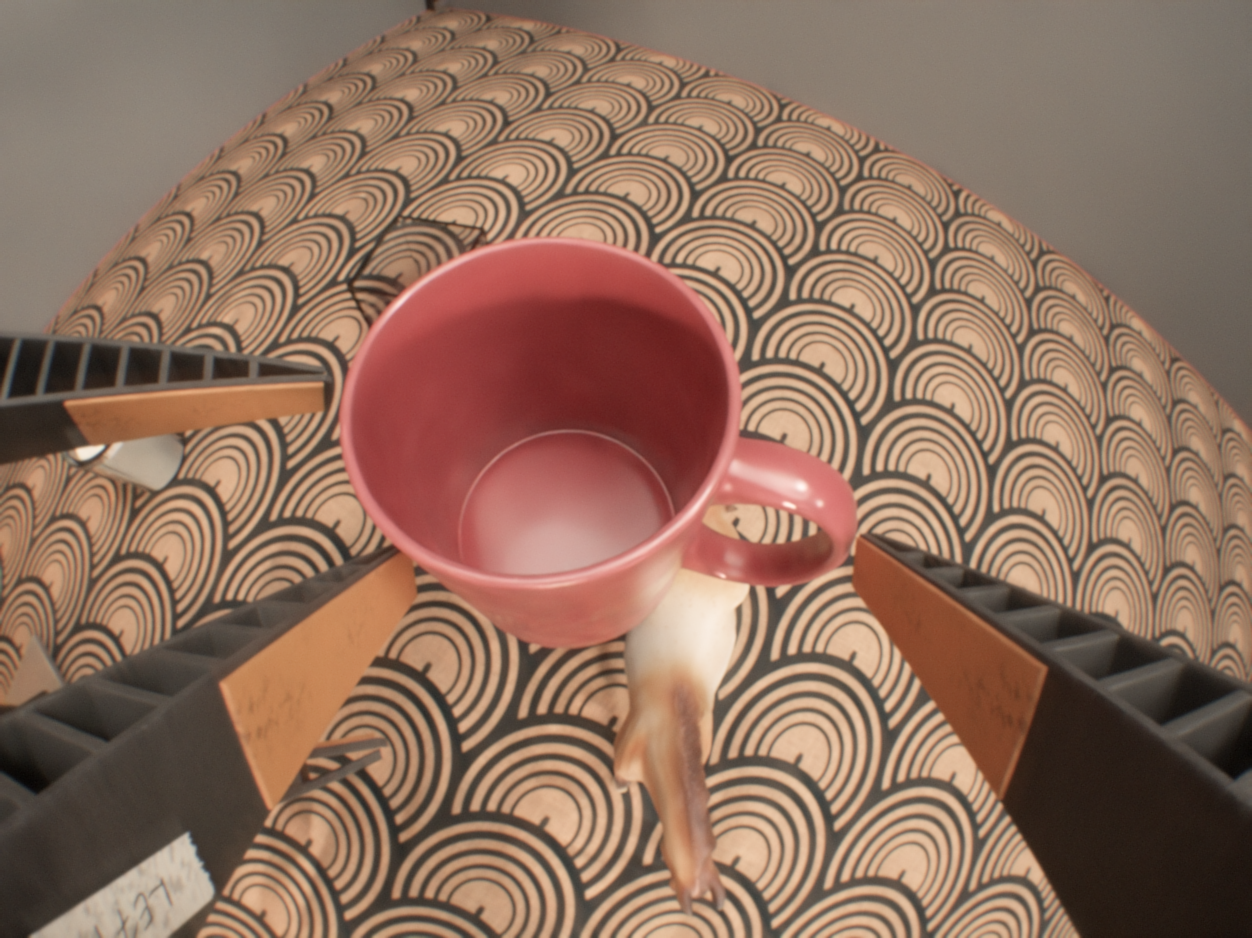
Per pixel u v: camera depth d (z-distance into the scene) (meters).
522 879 0.304
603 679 0.354
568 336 0.159
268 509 0.386
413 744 0.333
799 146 0.555
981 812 0.318
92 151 0.393
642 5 0.571
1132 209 0.413
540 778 0.329
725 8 0.524
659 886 0.305
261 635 0.072
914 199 0.535
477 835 0.314
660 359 0.149
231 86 0.514
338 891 0.291
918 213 0.526
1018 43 0.362
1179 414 0.455
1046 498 0.408
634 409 0.183
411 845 0.308
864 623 0.370
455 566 0.097
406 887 0.297
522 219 0.493
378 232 0.488
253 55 0.509
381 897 0.292
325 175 0.524
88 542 0.367
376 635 0.106
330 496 0.392
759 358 0.444
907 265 0.493
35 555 0.358
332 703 0.086
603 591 0.109
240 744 0.061
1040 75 0.375
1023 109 0.421
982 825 0.314
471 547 0.195
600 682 0.353
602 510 0.200
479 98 0.575
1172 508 0.410
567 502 0.201
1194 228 0.364
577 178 0.517
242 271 0.473
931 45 0.429
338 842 0.304
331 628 0.089
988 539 0.394
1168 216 0.382
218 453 0.402
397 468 0.137
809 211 0.512
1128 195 0.405
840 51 0.500
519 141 0.540
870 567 0.115
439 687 0.348
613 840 0.316
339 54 0.627
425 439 0.156
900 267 0.492
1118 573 0.384
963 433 0.427
